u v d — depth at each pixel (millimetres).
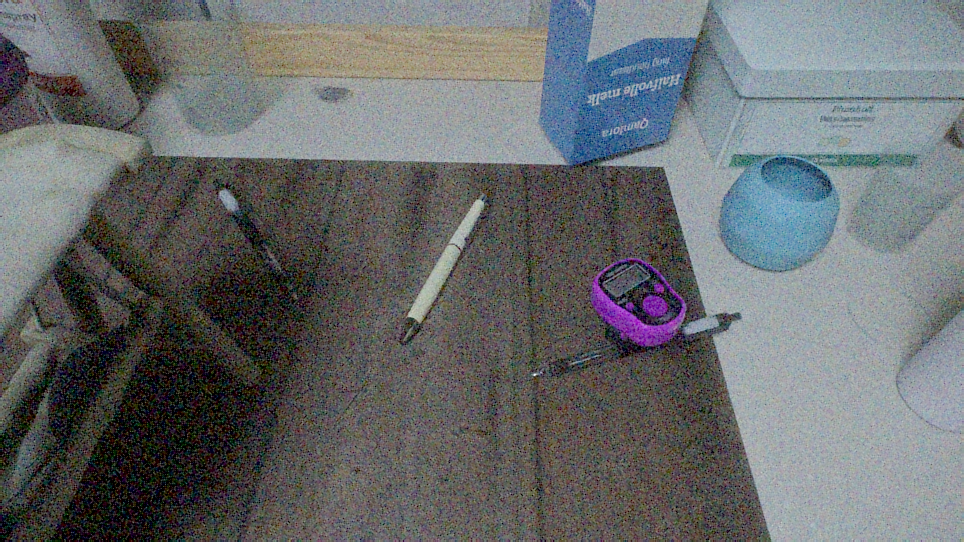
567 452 295
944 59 384
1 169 191
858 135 424
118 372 239
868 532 273
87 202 184
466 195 423
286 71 528
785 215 341
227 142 469
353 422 306
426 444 298
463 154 460
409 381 322
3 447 252
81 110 454
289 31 500
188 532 269
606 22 353
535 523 272
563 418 308
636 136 438
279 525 271
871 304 363
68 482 222
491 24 556
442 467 290
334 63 521
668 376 325
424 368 327
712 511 276
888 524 276
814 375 329
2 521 215
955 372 285
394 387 319
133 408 311
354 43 506
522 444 298
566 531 270
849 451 299
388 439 300
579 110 396
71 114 459
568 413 310
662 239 395
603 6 344
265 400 314
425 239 394
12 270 164
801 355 338
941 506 281
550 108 438
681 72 408
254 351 334
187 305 272
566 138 426
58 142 191
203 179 434
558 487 284
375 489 283
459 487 283
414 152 461
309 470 289
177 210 412
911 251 392
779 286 372
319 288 365
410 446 297
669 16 369
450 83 527
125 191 425
